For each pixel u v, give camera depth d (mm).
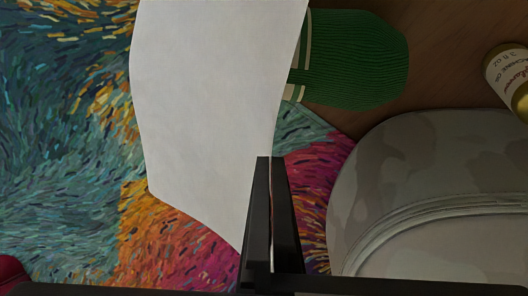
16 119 463
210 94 234
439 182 325
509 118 381
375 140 391
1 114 463
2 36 427
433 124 382
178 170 267
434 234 304
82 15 408
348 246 353
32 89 446
